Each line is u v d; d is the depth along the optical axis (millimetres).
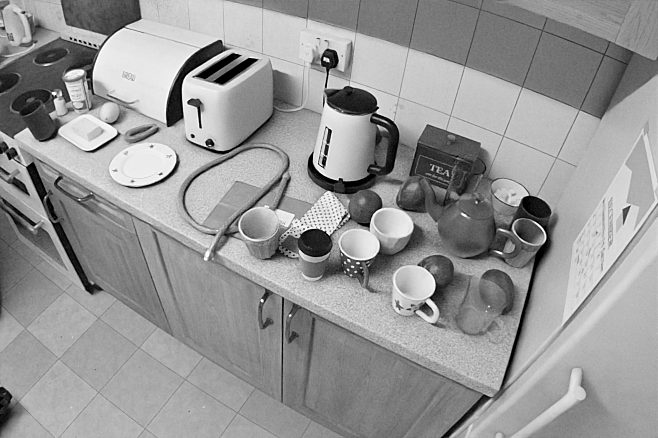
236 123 1118
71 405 1475
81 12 1576
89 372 1583
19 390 1475
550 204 1139
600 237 613
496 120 1076
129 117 1259
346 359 1017
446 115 1140
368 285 900
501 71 990
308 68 1203
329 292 880
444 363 784
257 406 1576
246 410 1561
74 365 1593
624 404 575
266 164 1145
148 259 1233
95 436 1408
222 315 1210
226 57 1168
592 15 555
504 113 1053
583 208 786
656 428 570
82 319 1747
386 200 1085
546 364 617
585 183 843
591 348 544
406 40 1062
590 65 868
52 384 1520
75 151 1130
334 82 1249
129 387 1566
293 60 1267
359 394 1107
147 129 1209
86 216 1295
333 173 1063
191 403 1555
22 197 1460
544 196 1135
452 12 958
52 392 1497
